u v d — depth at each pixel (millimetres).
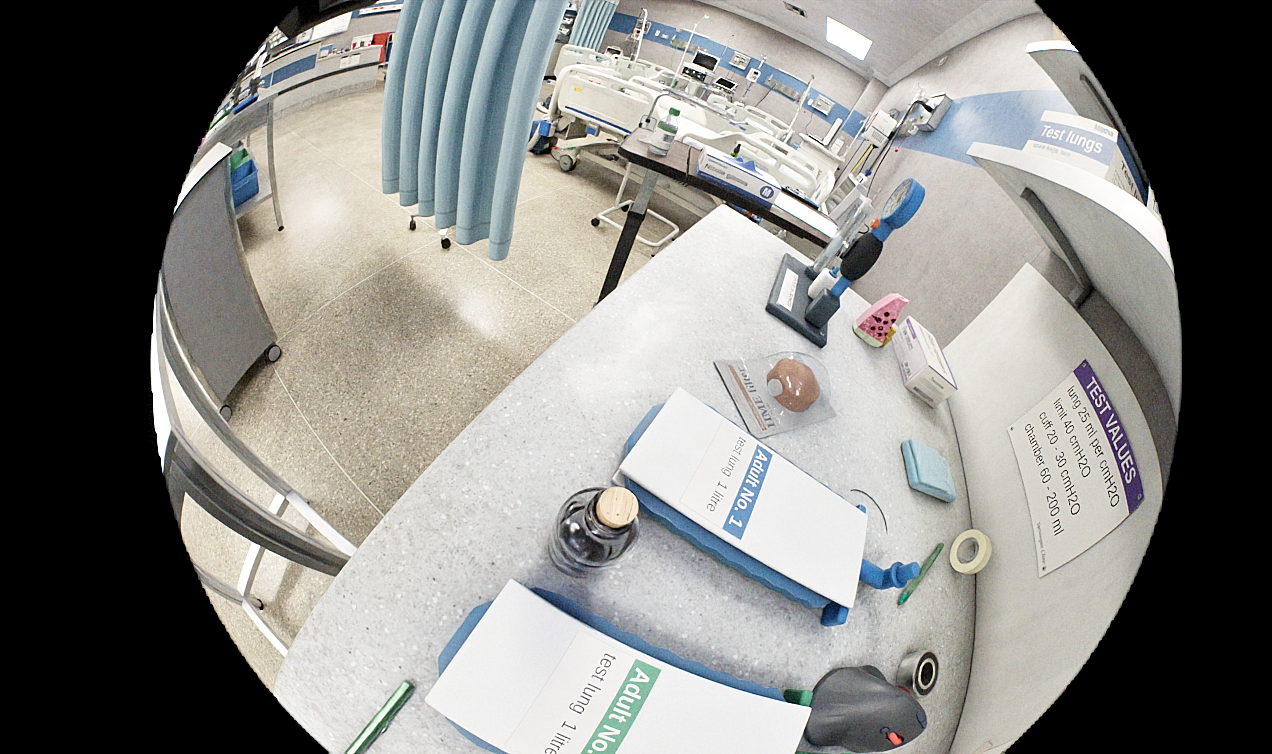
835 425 367
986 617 233
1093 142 123
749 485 242
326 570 294
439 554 158
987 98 736
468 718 89
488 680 109
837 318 547
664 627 180
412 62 734
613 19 4613
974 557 268
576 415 257
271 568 437
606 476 235
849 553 231
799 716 135
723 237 566
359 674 85
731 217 649
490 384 1202
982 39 785
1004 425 389
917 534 306
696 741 115
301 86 1730
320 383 876
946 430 484
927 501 348
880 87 3579
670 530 218
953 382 473
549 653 130
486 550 172
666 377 316
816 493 259
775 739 121
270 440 656
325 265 1148
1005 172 306
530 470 216
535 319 1482
